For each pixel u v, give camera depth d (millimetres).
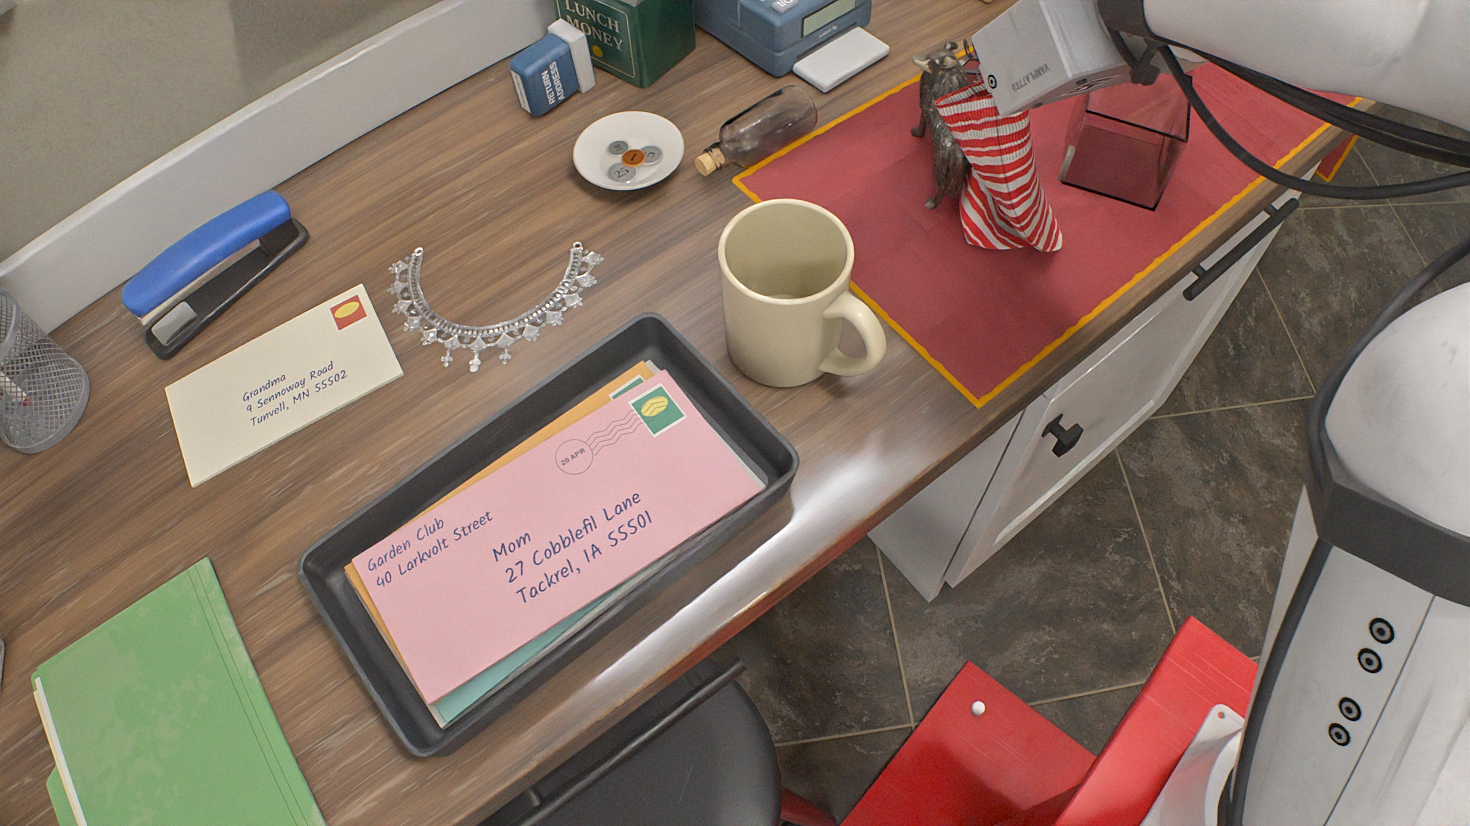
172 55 593
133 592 557
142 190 636
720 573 557
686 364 606
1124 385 1059
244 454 600
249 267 670
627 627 543
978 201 656
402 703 515
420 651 515
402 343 641
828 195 692
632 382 598
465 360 633
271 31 634
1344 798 260
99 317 665
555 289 657
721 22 756
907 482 582
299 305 661
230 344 647
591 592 530
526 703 523
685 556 525
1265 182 699
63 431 609
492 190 706
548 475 566
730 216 686
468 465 581
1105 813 568
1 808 488
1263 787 299
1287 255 1623
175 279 608
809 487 582
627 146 711
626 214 690
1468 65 239
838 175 702
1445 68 249
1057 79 445
